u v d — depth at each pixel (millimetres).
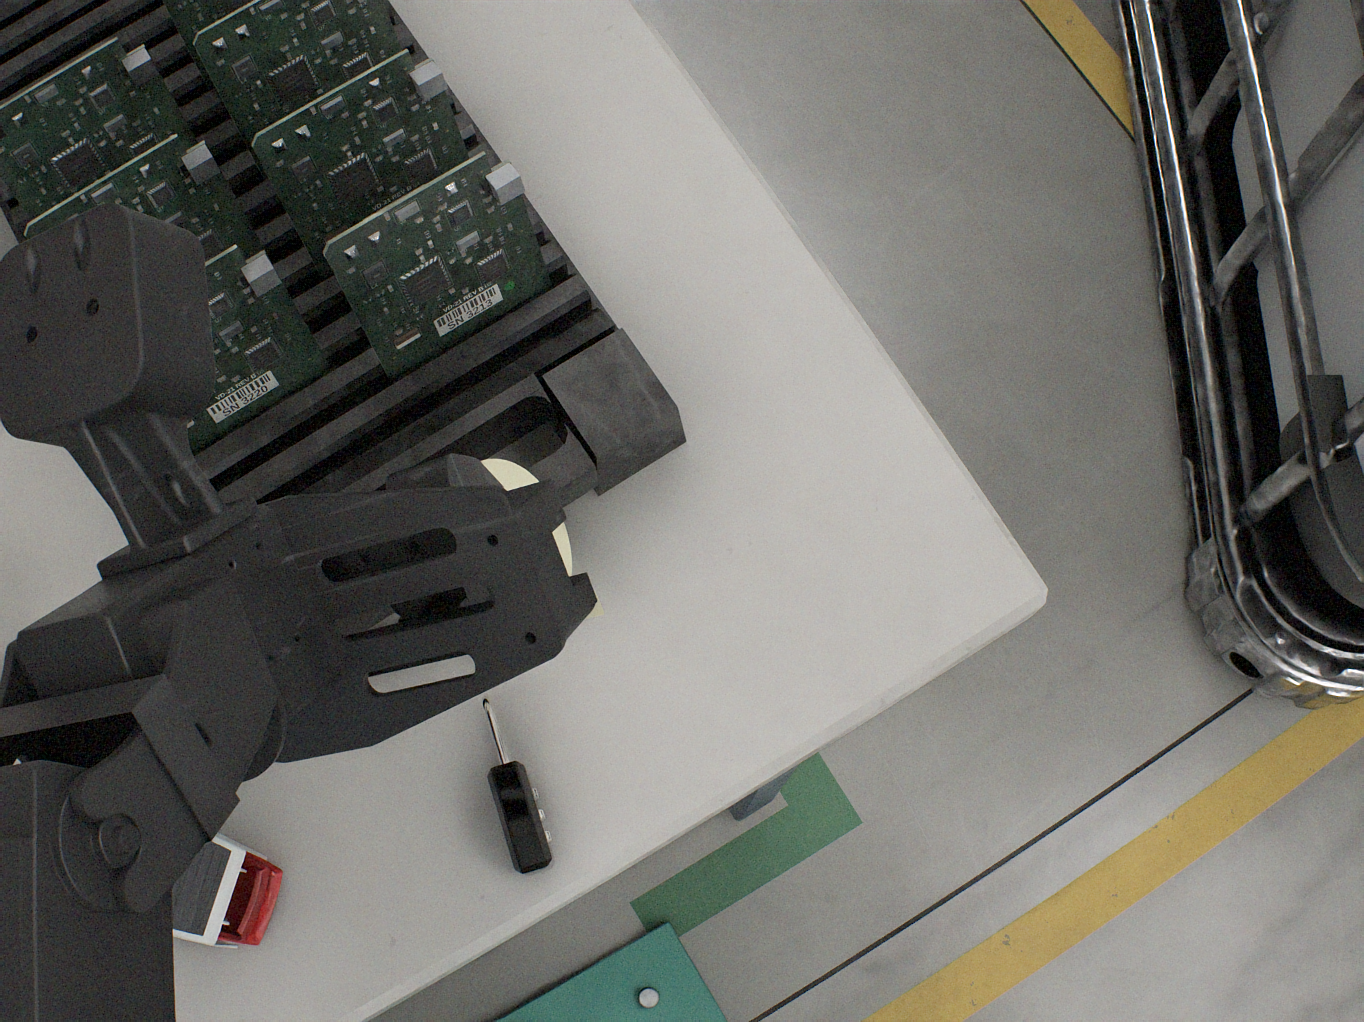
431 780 507
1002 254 1514
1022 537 1427
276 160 486
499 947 1314
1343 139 1072
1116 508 1436
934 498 537
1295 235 1157
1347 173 1093
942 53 1584
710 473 540
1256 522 1295
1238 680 1387
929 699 1382
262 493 508
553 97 585
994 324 1491
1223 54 1478
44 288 320
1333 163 1133
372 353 522
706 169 575
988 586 528
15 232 550
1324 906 1324
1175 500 1439
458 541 339
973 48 1587
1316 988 1302
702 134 580
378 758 509
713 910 1325
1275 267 1166
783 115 1559
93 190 470
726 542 532
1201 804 1351
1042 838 1345
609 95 585
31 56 559
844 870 1336
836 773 1361
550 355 518
